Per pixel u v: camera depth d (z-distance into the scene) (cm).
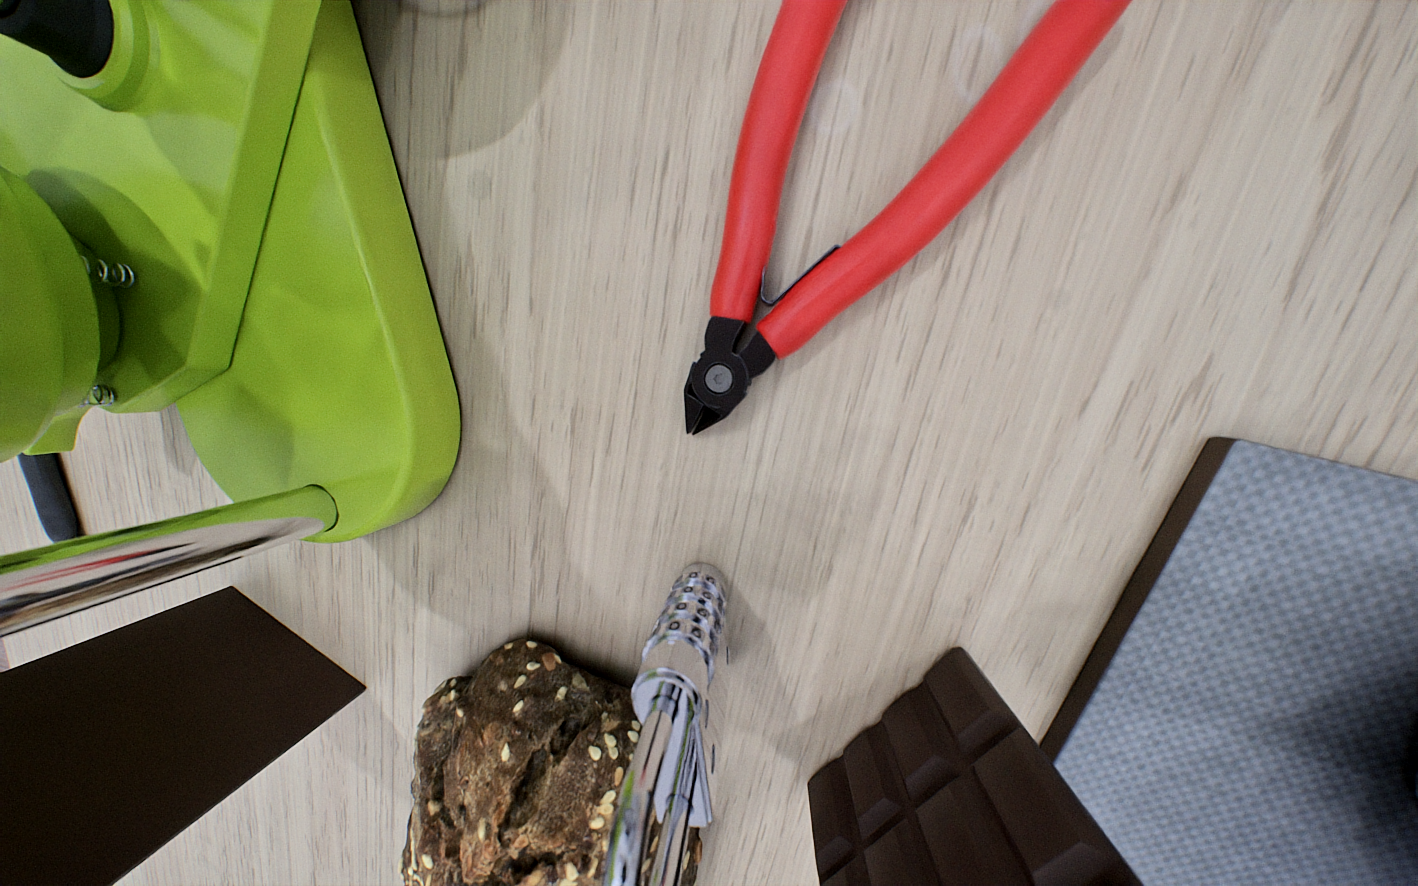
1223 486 8.0
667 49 8.7
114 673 11.0
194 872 18.4
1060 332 8.4
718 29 8.4
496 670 11.3
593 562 11.5
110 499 14.5
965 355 8.8
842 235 8.8
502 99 9.5
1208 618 8.5
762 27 8.3
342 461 10.1
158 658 11.7
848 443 9.6
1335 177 7.2
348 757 15.0
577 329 10.2
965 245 8.4
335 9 9.0
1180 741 9.1
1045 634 9.7
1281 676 8.5
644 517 11.0
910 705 10.0
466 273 10.5
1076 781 9.7
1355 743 8.5
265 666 13.0
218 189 8.3
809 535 10.3
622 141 9.2
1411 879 8.8
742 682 11.4
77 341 8.3
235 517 8.5
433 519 12.2
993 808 7.2
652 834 9.9
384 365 9.3
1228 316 7.9
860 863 8.8
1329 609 8.1
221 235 8.6
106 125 8.4
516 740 10.0
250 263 9.2
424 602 12.9
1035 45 6.9
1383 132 7.0
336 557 13.2
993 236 8.3
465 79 9.5
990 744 8.0
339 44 9.0
